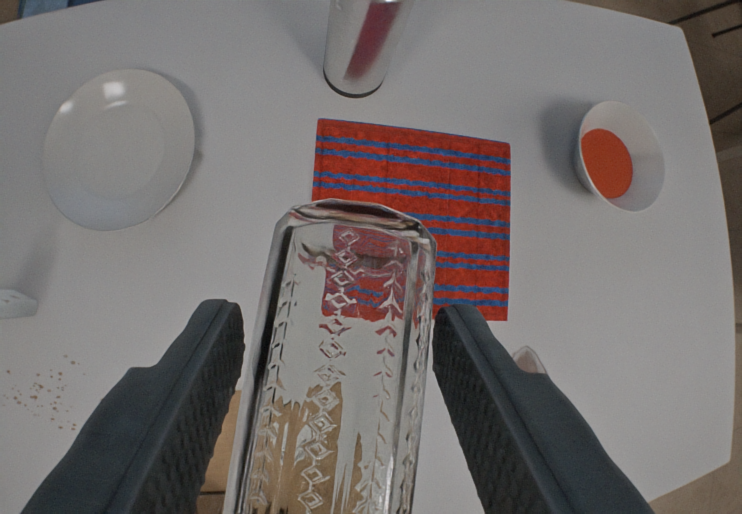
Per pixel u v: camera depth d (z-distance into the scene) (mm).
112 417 64
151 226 450
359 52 386
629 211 465
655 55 578
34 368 415
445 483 476
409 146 496
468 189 503
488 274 498
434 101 510
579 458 61
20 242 424
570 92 542
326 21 498
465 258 496
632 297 532
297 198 477
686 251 555
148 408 67
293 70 487
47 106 439
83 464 53
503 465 70
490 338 102
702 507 1352
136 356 437
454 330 108
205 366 88
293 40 490
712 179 577
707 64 1520
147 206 437
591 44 557
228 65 476
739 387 1416
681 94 580
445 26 521
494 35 531
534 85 534
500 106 523
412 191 492
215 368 94
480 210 503
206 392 86
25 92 435
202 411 83
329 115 489
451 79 516
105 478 51
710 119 1374
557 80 540
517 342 502
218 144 468
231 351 109
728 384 555
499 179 510
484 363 91
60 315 426
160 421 66
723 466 1381
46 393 415
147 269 446
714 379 550
